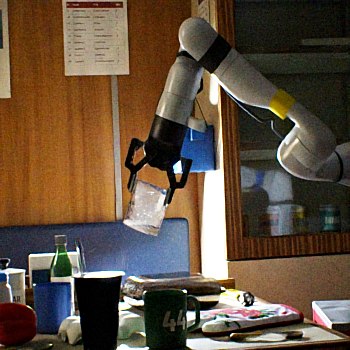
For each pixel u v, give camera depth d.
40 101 2.709
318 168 1.749
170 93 1.766
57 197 2.713
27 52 2.704
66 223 2.692
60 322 1.712
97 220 2.736
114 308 1.467
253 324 1.647
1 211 2.679
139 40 2.773
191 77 1.760
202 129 1.755
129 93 2.763
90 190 2.734
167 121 1.765
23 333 1.572
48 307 1.707
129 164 1.808
